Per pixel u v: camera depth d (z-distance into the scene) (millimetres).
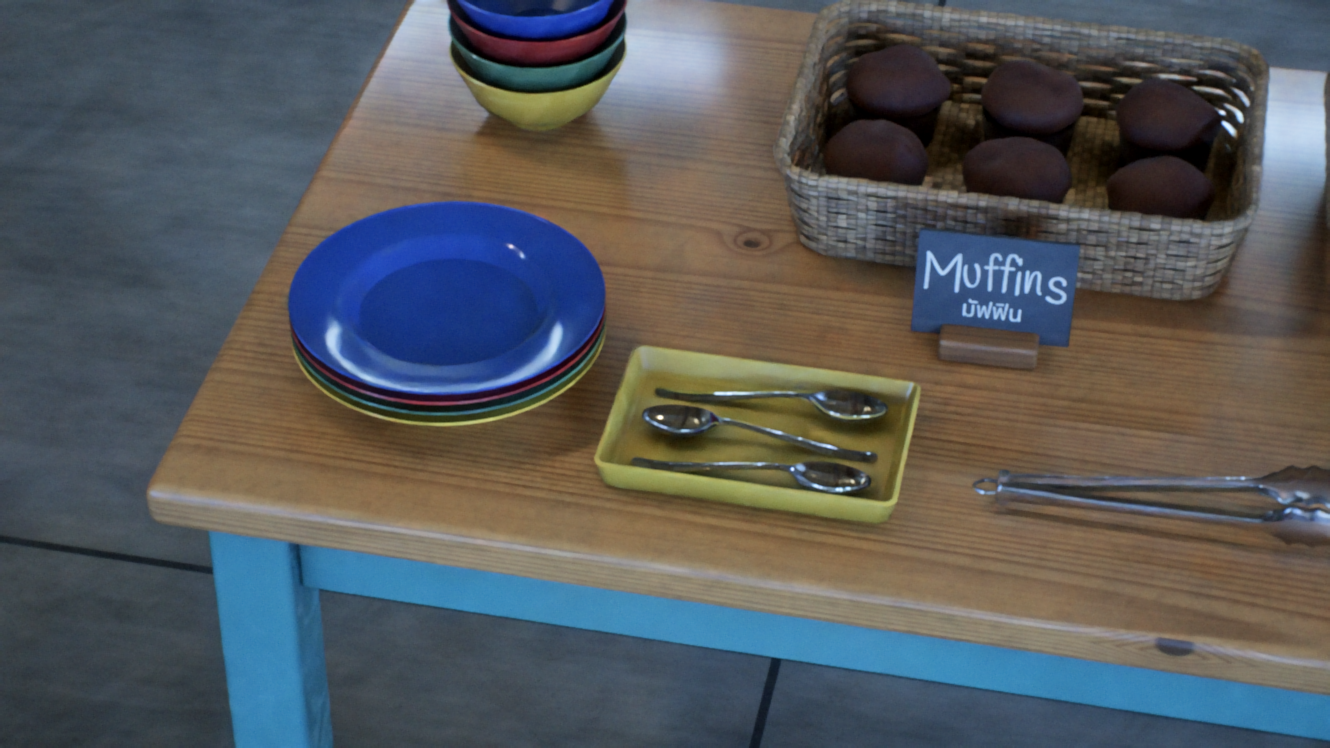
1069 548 1589
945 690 2273
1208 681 1601
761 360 1687
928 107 1857
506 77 1855
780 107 1936
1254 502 1620
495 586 1669
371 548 1614
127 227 2759
